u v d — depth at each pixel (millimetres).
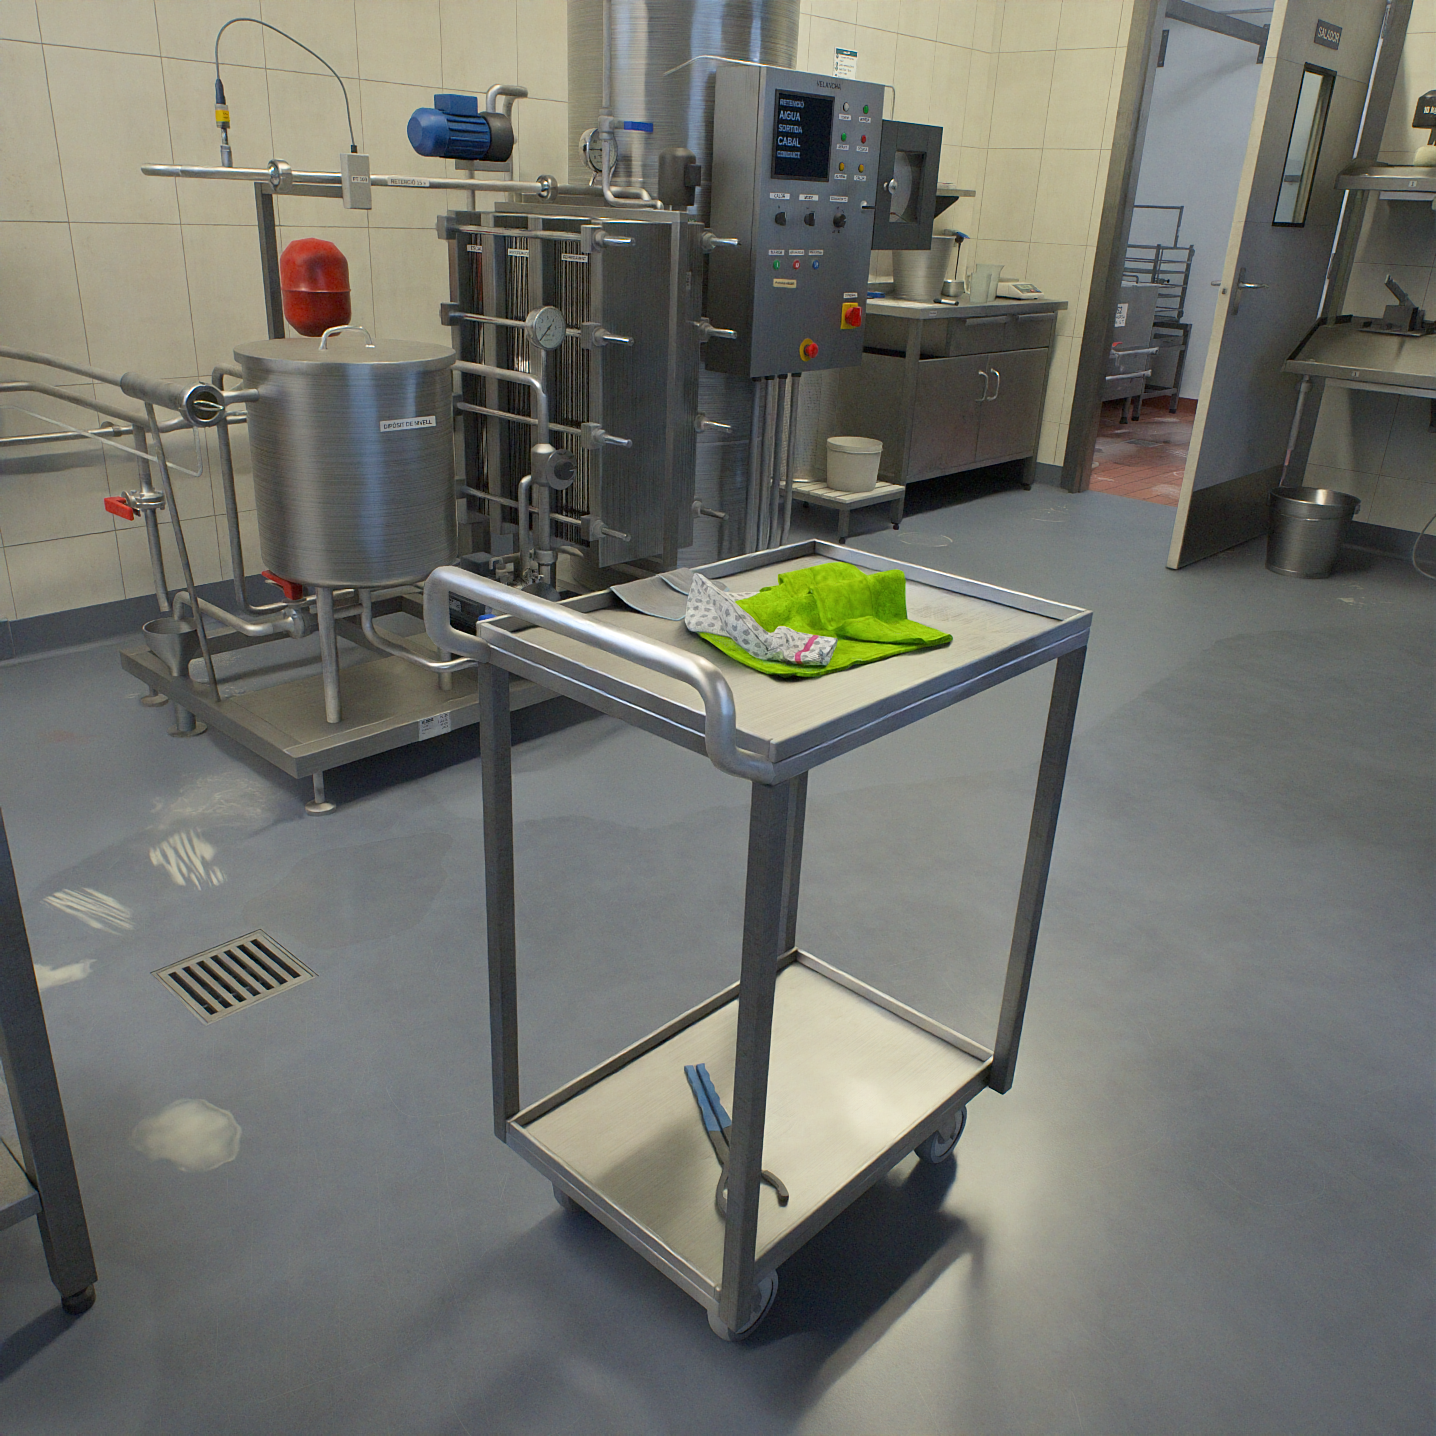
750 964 1138
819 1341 1457
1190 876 2529
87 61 3046
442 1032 1960
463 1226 1595
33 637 3357
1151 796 2872
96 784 2703
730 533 3588
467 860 2465
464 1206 1627
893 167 3391
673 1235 1404
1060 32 5442
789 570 1604
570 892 2369
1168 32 8091
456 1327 1454
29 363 3152
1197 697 3483
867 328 5381
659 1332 1459
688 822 2655
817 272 3261
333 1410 1349
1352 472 5090
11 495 3213
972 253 6005
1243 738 3219
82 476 3328
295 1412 1345
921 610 1468
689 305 2959
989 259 5952
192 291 3394
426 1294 1495
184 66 3210
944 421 5264
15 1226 1565
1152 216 8474
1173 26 8071
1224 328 4381
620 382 2872
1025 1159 1752
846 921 2315
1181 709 3392
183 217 3320
